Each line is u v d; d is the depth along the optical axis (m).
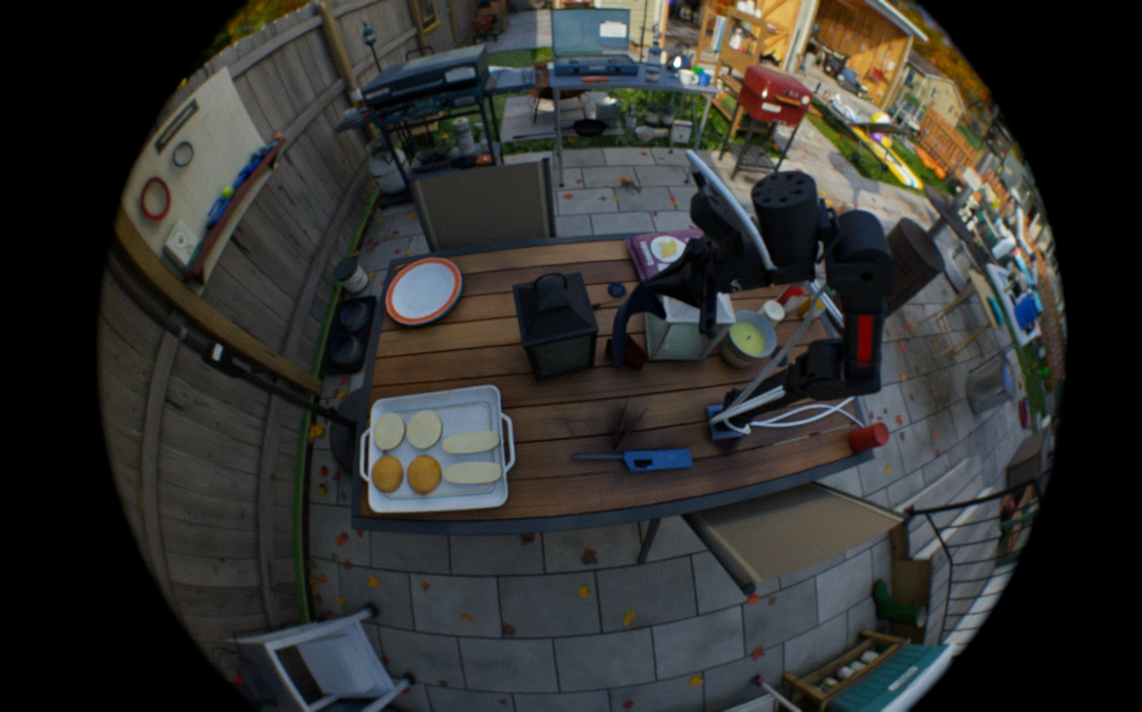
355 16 1.360
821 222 0.228
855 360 0.342
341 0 1.075
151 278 0.442
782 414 0.780
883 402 1.515
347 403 1.470
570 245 1.029
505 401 0.801
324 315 1.737
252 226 1.074
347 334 1.714
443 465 0.725
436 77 1.363
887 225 2.279
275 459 1.158
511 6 6.628
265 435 1.133
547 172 0.933
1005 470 1.120
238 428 0.975
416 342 0.875
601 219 2.103
